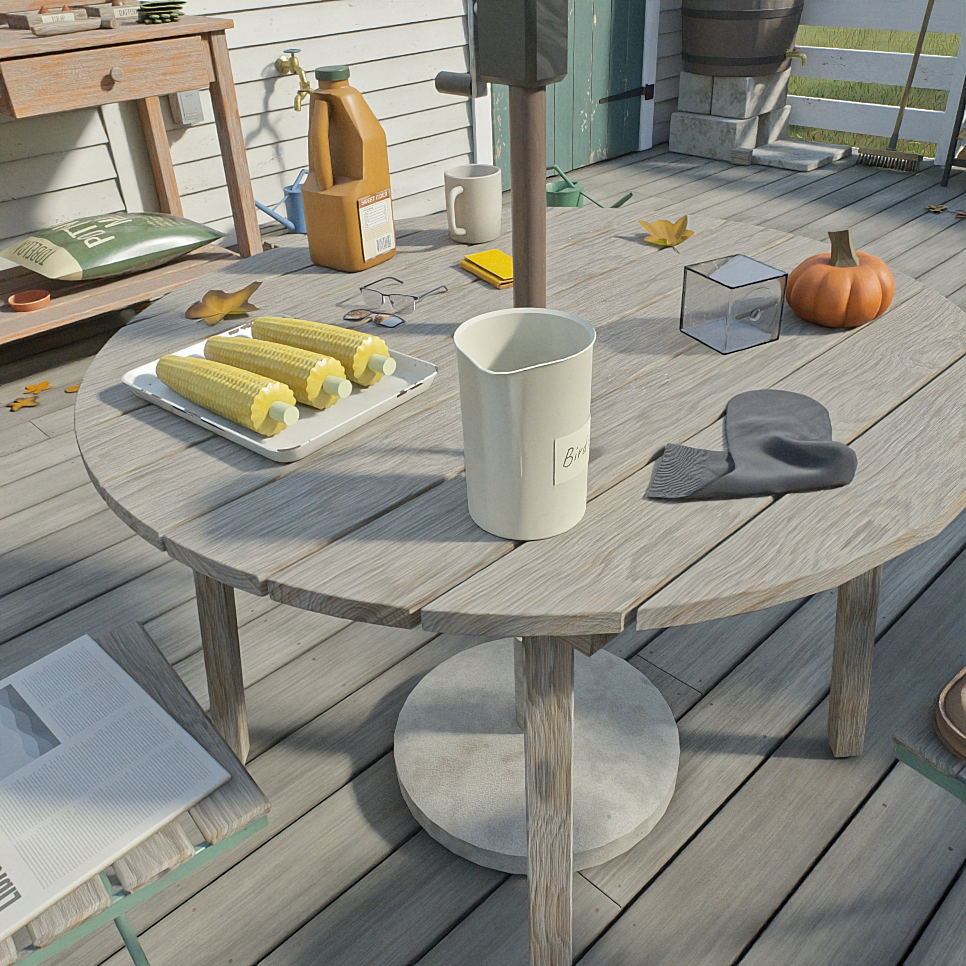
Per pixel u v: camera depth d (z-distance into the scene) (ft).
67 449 7.676
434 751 4.492
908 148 20.492
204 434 2.867
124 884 2.512
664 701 4.776
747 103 14.506
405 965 3.823
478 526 2.384
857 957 3.769
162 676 3.186
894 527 2.305
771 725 4.833
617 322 3.485
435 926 3.959
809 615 5.549
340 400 3.006
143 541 6.498
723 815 4.371
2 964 2.335
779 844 4.228
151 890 2.579
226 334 3.375
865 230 11.672
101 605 5.911
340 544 2.341
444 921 3.976
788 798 4.439
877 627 5.434
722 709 4.942
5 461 7.546
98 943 3.955
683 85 15.127
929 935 3.835
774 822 4.328
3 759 2.863
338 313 3.680
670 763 4.419
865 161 14.218
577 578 2.185
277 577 2.236
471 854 4.150
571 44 13.665
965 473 2.501
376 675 5.288
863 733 4.514
